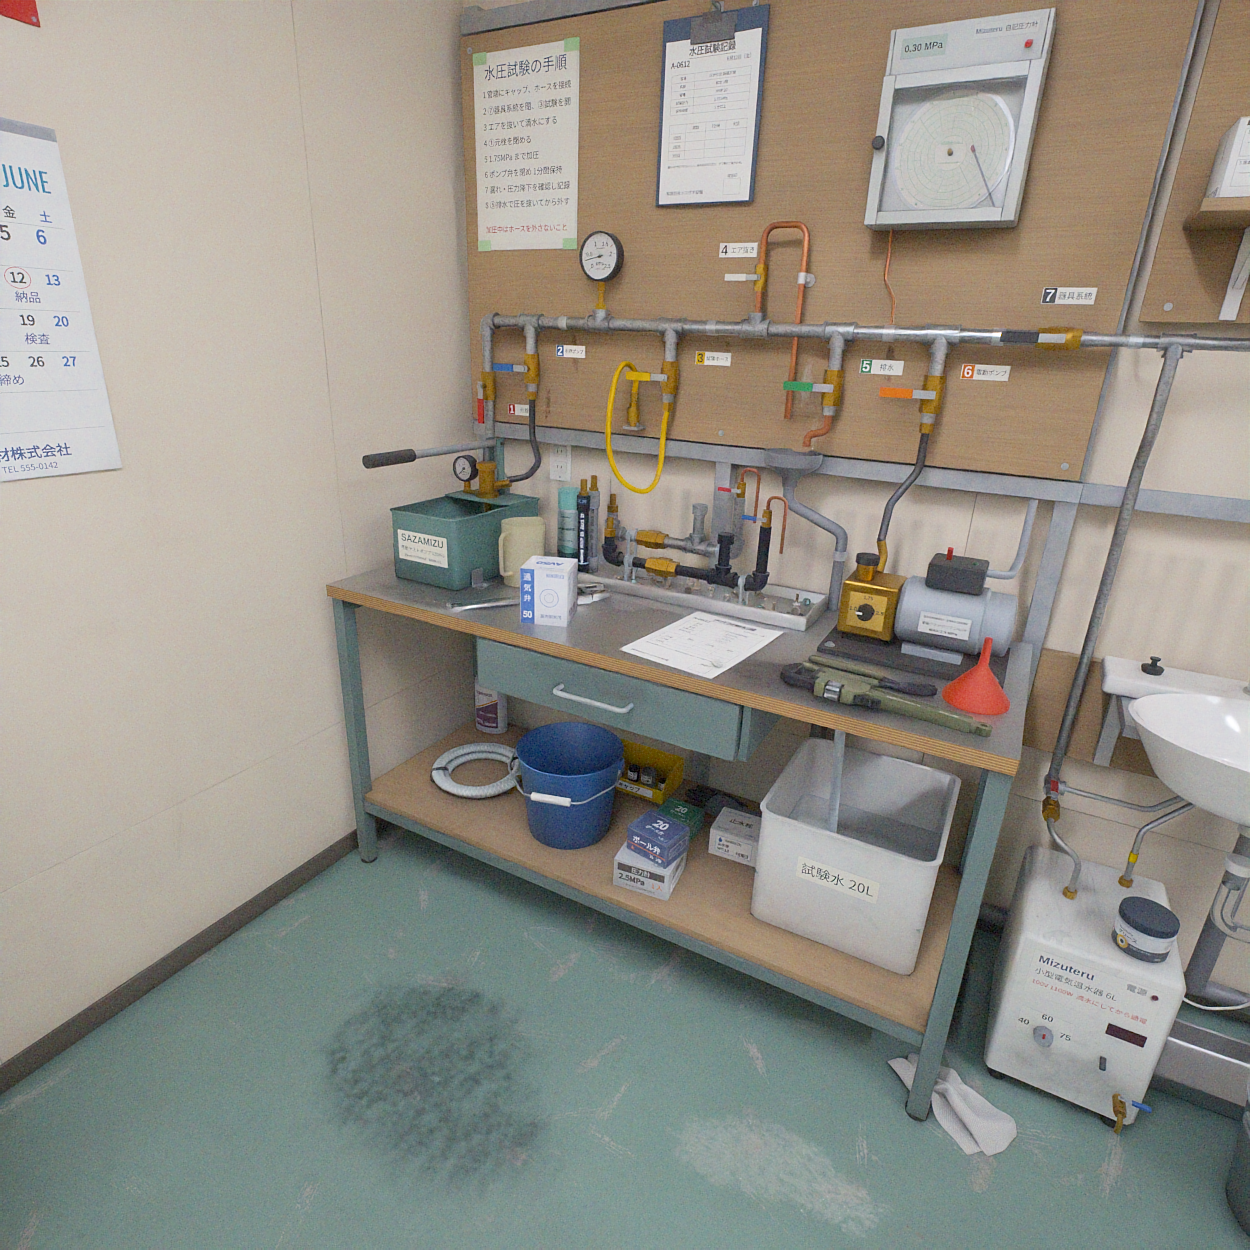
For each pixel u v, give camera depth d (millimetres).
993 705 1270
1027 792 1762
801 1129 1408
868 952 1502
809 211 1551
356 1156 1330
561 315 1891
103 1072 1460
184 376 1446
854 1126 1417
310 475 1743
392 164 1768
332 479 1800
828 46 1450
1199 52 1263
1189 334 1279
